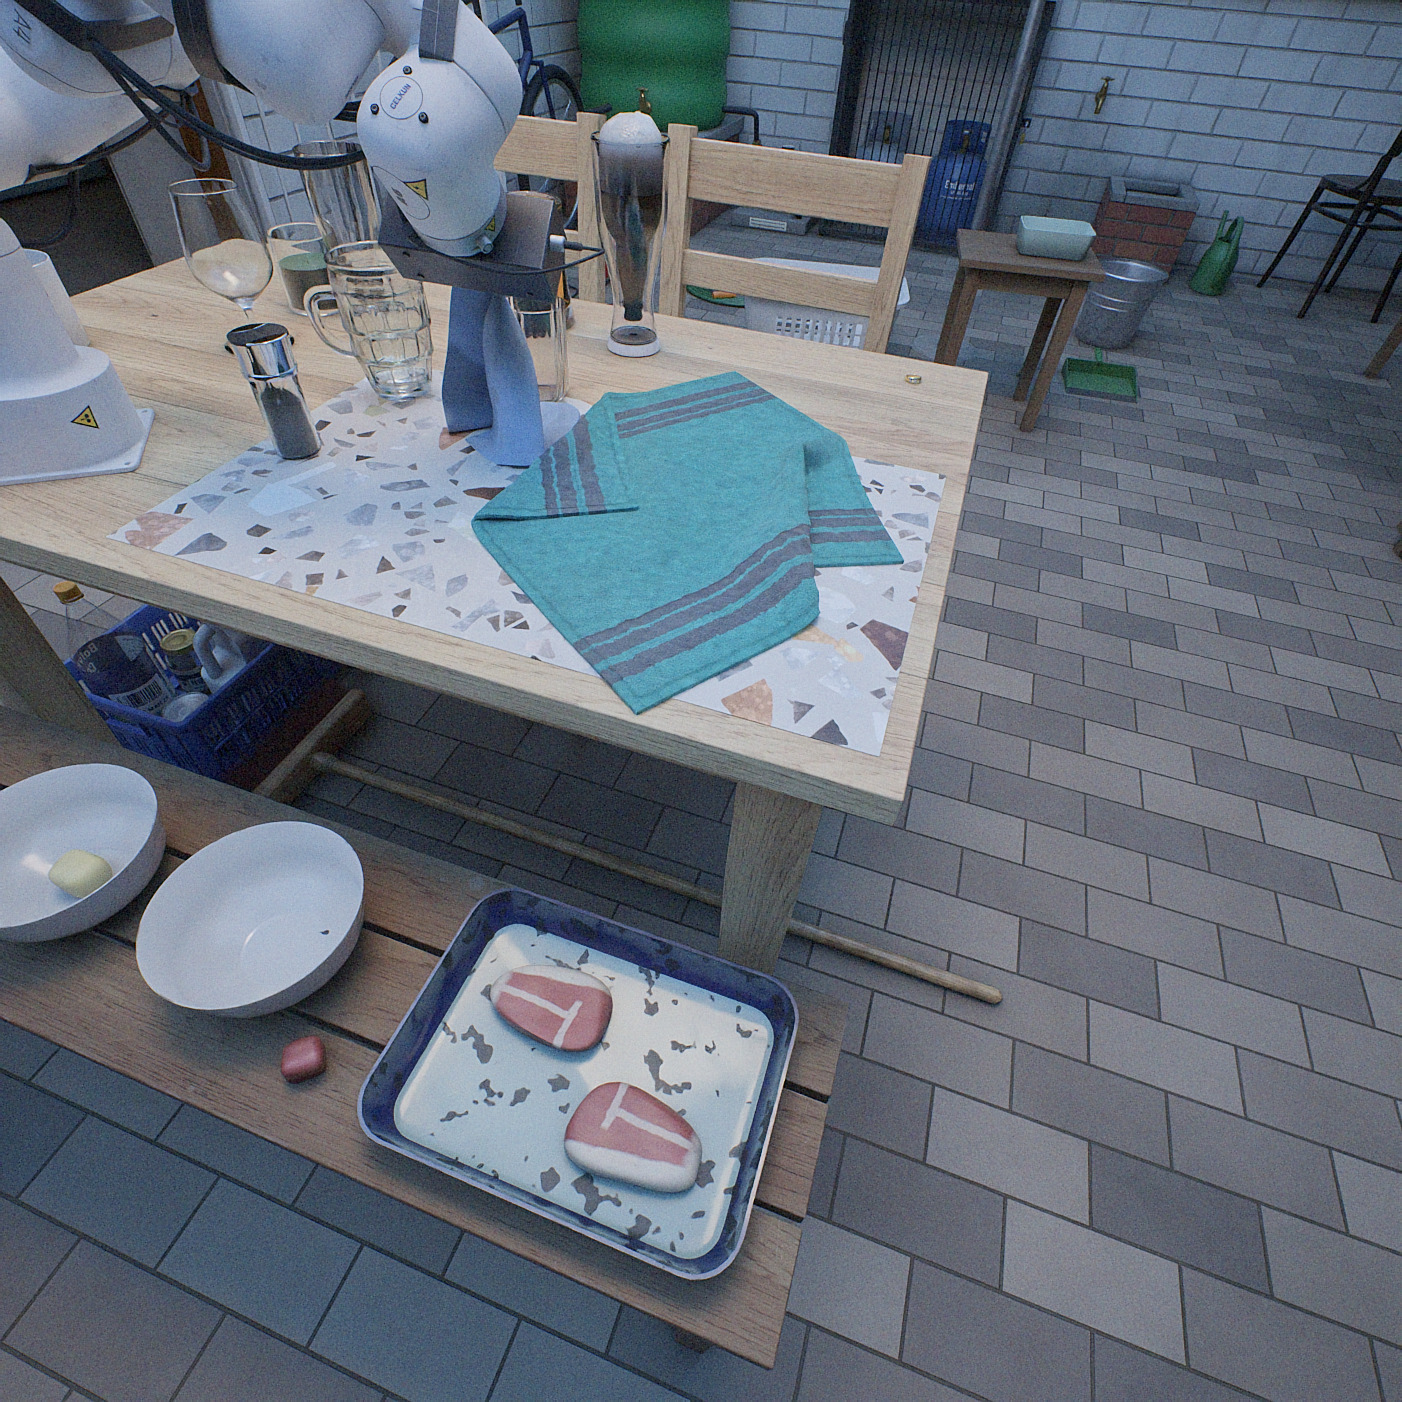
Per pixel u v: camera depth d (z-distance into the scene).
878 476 0.787
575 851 1.253
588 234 1.233
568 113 3.895
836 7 3.666
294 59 0.476
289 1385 0.815
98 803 0.736
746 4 3.768
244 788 1.289
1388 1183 1.001
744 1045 0.636
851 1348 0.859
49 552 0.639
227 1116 0.581
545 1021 0.623
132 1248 0.890
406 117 0.488
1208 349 3.078
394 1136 0.566
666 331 1.036
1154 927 1.247
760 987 0.646
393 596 0.615
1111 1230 0.950
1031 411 2.433
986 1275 0.912
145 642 1.440
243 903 0.687
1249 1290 0.914
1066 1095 1.058
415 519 0.692
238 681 1.310
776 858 0.660
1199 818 1.408
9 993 0.637
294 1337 0.843
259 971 0.657
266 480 0.726
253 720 1.376
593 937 0.681
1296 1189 0.991
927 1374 0.846
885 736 0.535
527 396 0.743
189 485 0.714
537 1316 0.865
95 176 3.963
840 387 0.937
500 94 0.516
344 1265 0.889
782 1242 0.543
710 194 1.152
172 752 1.312
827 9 3.686
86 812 0.735
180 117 0.509
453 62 0.497
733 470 0.773
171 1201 0.924
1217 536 2.093
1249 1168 1.006
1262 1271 0.928
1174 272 3.794
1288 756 1.529
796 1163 0.578
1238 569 1.986
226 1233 0.905
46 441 0.689
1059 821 1.388
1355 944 1.243
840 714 0.546
